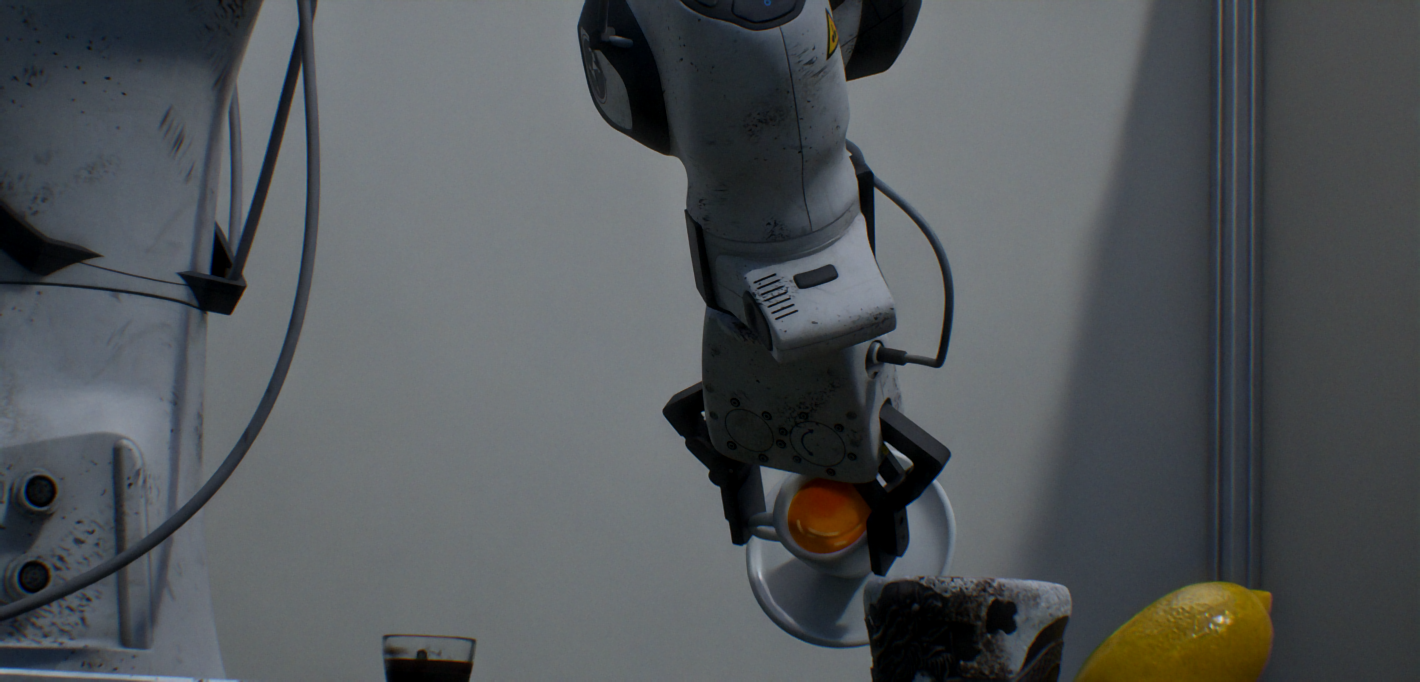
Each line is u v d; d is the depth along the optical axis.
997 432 2.108
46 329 1.019
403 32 1.911
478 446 1.898
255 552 1.811
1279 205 2.209
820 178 1.380
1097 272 2.174
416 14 1.917
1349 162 2.143
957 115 2.129
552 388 1.931
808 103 1.350
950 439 2.086
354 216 1.875
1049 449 2.130
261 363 1.830
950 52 2.133
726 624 1.973
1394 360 2.075
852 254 1.391
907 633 0.992
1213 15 2.261
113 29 1.035
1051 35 2.183
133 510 1.004
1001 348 2.120
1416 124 2.084
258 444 1.821
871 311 1.369
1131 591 2.150
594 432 1.942
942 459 1.465
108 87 1.036
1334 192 2.154
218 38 1.061
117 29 1.035
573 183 1.960
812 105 1.352
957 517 2.080
